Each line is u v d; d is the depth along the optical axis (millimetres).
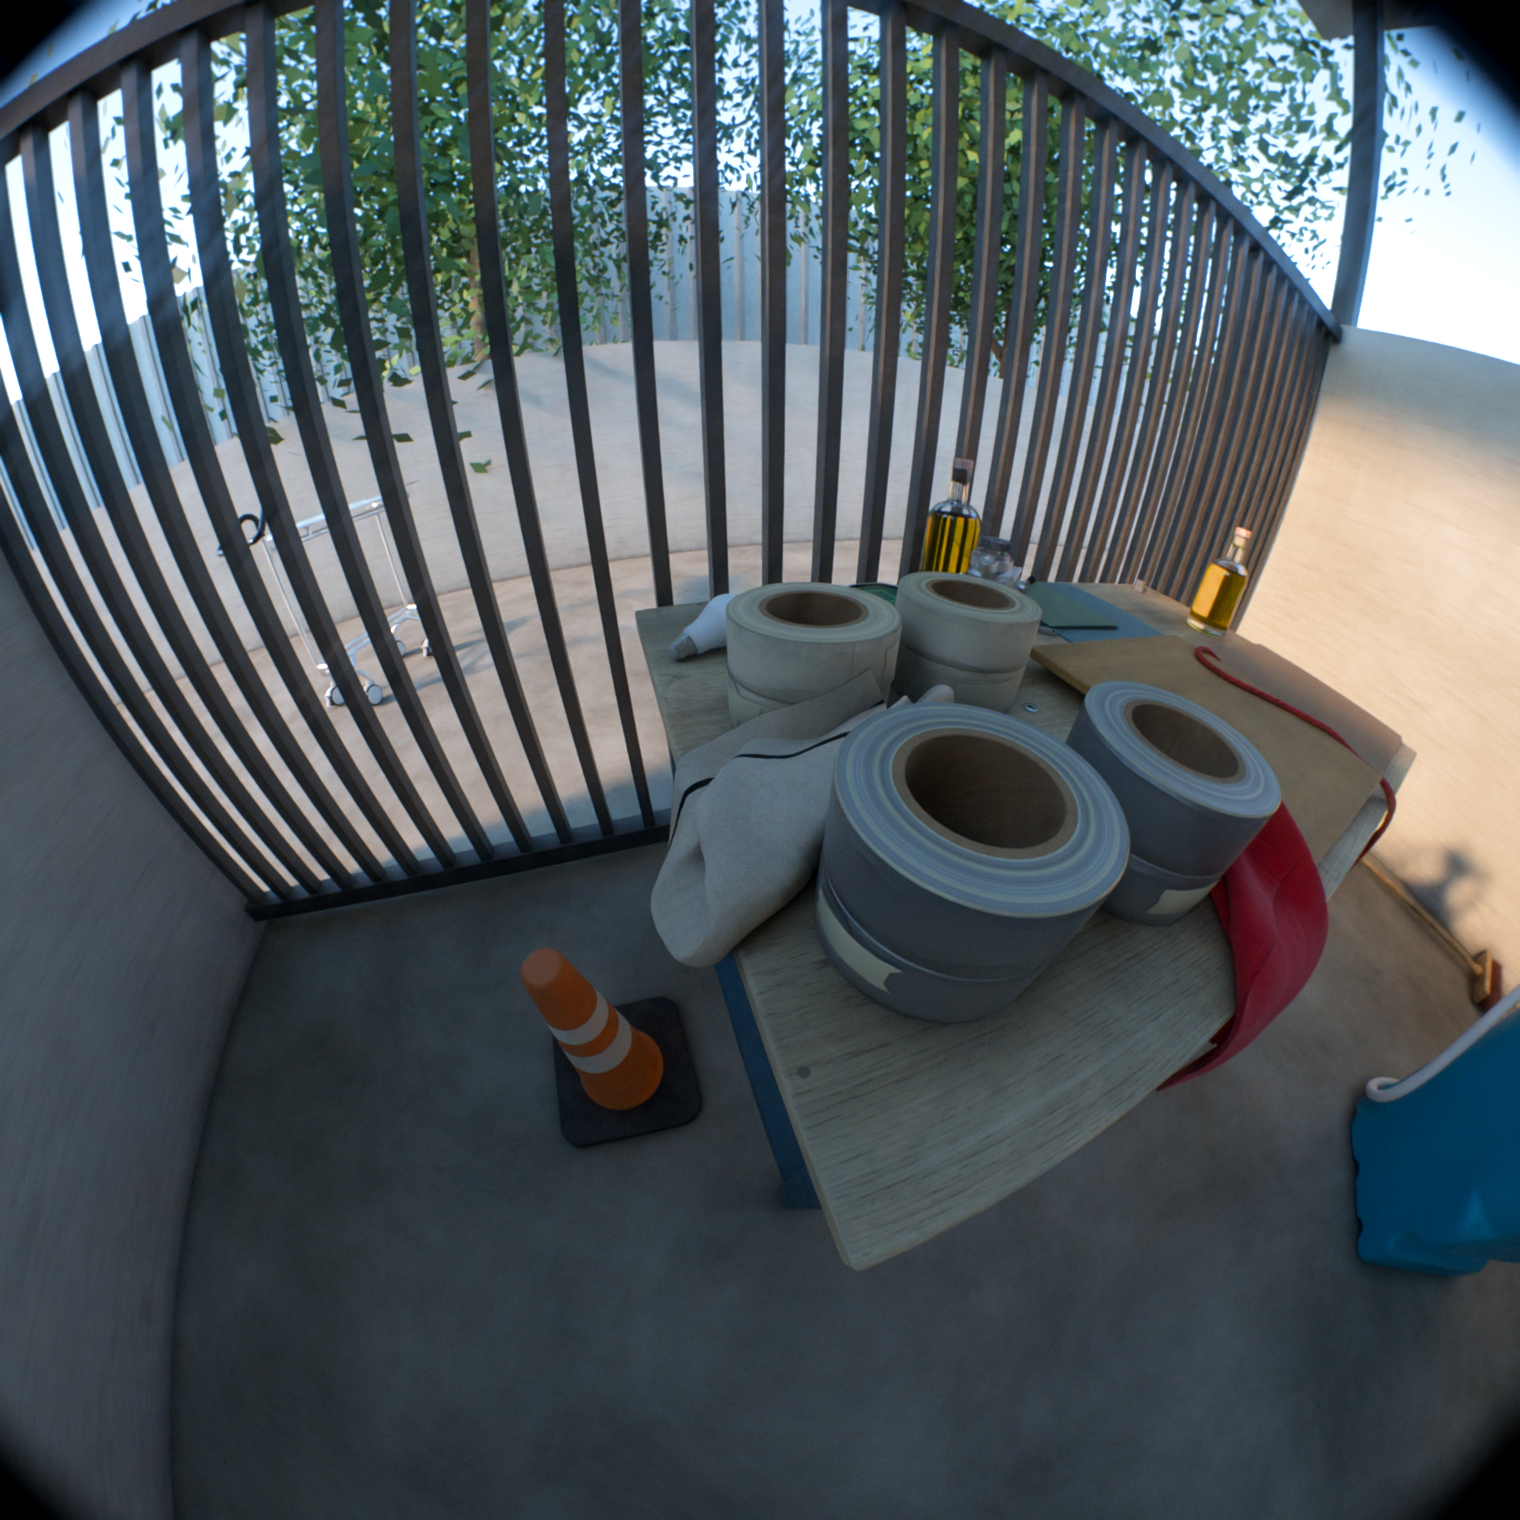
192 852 775
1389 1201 285
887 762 208
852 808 186
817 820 268
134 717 552
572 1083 774
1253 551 1260
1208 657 501
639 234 443
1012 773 223
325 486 520
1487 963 527
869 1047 202
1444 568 630
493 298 447
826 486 787
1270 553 1298
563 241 422
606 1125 718
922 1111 177
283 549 545
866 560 912
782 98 324
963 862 163
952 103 334
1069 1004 208
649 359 574
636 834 1189
